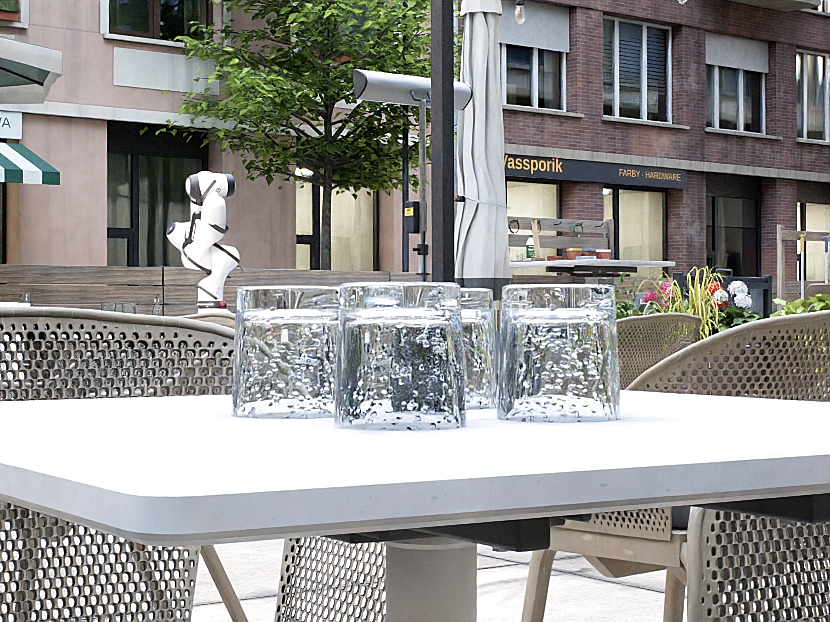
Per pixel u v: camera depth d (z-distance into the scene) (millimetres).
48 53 7980
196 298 11066
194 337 1943
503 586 4832
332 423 1019
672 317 5445
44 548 1804
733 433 924
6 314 1859
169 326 1941
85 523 671
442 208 6689
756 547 1610
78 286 10488
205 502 623
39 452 803
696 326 5682
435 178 6719
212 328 1945
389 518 667
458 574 1067
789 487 788
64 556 1812
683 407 1190
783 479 786
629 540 2719
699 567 1556
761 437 893
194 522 621
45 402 1276
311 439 886
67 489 686
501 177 8544
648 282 14016
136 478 673
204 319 3723
